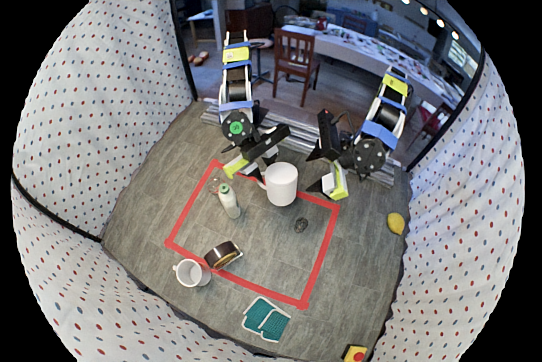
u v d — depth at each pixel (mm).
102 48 339
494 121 198
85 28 188
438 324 261
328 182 393
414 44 2381
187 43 3307
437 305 312
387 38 2679
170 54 694
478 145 311
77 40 195
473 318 122
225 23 2522
